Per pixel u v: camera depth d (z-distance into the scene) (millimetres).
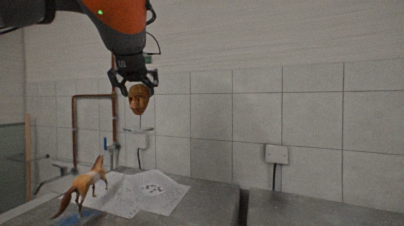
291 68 675
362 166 607
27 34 1274
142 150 934
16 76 1252
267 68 705
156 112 896
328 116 637
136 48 403
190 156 836
